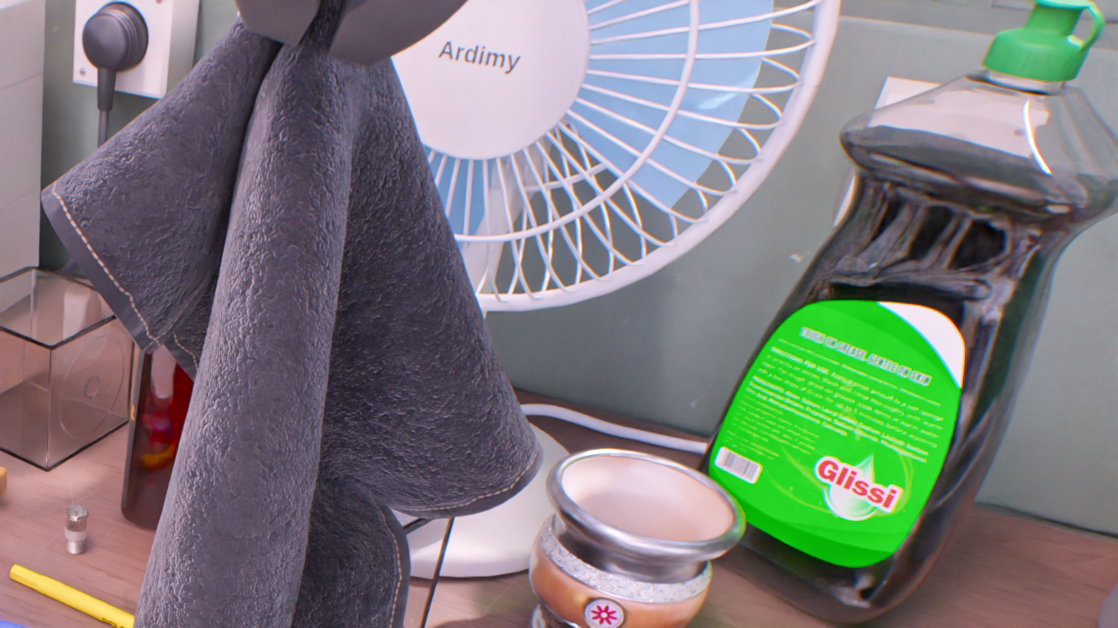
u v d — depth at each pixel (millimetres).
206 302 462
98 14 708
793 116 461
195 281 396
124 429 698
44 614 553
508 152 478
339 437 460
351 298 414
